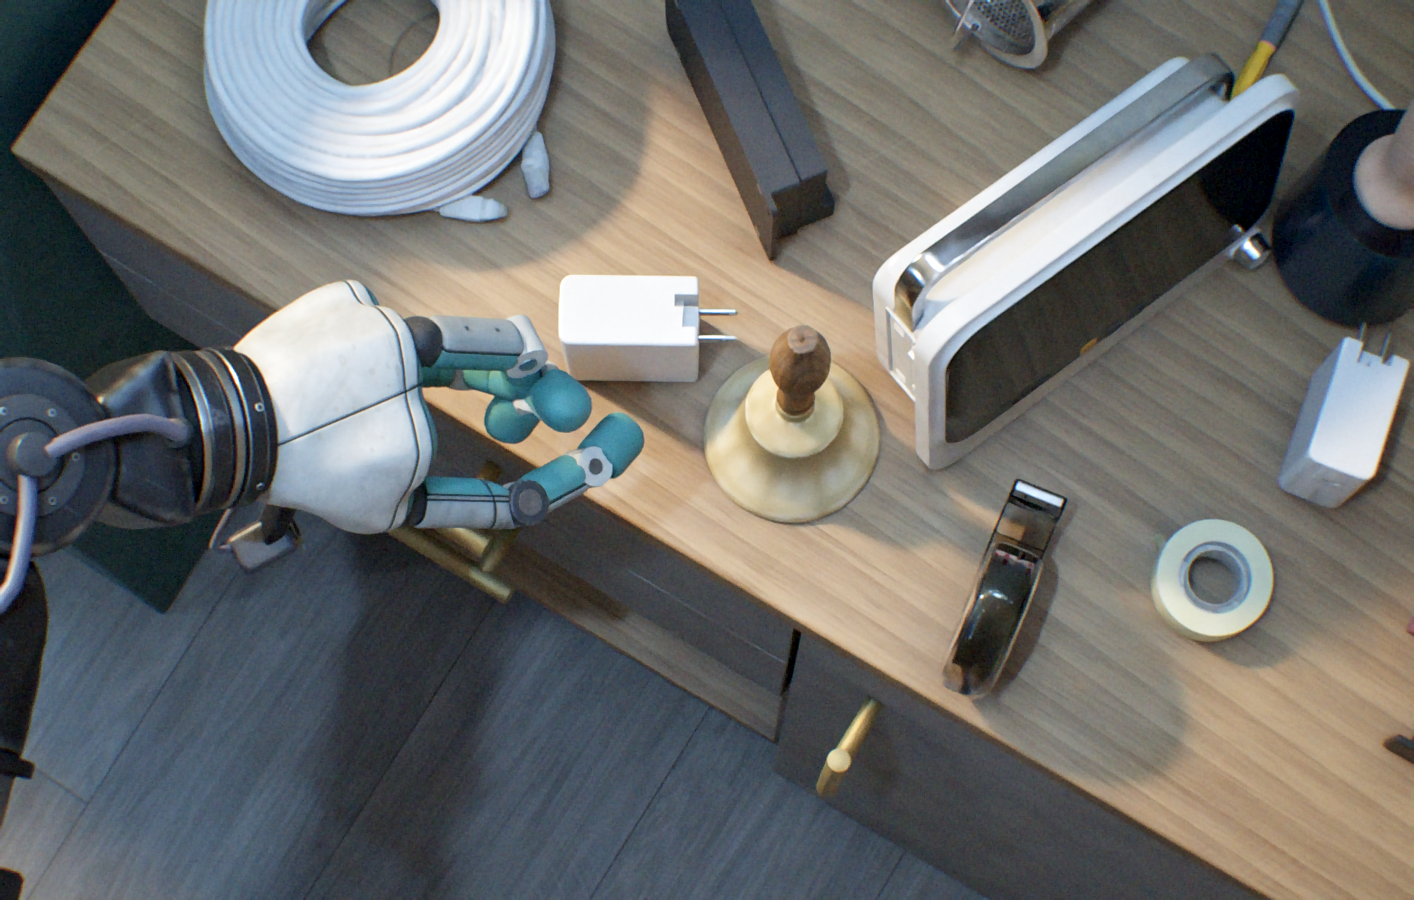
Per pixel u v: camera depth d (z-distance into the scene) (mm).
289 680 1887
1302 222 1087
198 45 1178
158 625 1899
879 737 1315
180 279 1248
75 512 795
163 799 1866
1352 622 1101
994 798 1283
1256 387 1128
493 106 1104
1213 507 1115
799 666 1245
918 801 1469
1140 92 1041
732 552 1113
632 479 1122
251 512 1920
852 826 1854
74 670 1891
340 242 1152
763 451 1077
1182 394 1128
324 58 1175
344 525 882
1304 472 1077
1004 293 973
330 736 1876
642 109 1166
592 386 1133
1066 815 1199
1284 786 1083
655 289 1077
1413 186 1015
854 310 1140
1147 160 1029
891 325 1052
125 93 1173
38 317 1370
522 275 1146
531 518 923
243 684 1887
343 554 1911
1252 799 1082
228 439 835
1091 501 1116
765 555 1113
